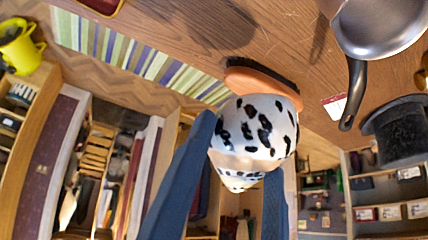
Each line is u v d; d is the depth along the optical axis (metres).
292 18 0.208
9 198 1.067
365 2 0.143
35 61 1.230
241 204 2.919
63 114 1.882
